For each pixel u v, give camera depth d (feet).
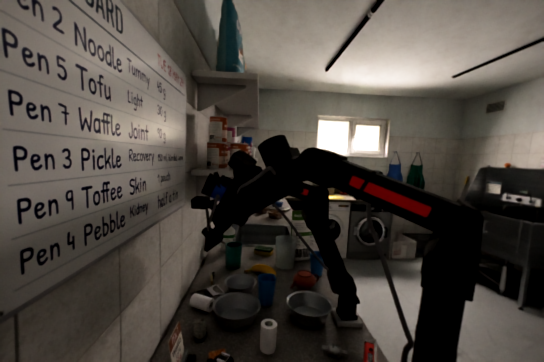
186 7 2.777
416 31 6.839
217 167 3.376
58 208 1.028
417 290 9.447
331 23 6.590
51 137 0.982
